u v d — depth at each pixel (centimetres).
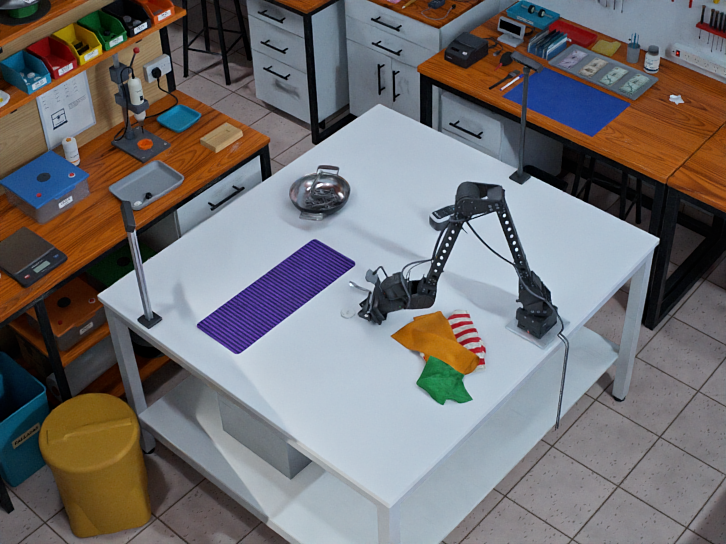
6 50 392.1
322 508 382.3
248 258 392.0
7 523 410.3
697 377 448.9
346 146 437.8
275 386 347.6
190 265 390.7
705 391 443.2
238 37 660.9
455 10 513.9
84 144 439.6
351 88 571.5
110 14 413.2
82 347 412.2
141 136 439.1
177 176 418.6
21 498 418.9
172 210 412.9
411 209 407.8
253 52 581.7
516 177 417.1
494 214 403.8
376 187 418.1
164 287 383.0
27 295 376.2
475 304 370.3
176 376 462.8
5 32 366.8
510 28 491.5
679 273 488.4
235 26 670.7
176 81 628.4
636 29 484.9
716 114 450.1
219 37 606.6
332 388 346.0
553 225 397.9
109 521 399.7
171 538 403.6
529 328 356.4
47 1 380.3
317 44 553.1
